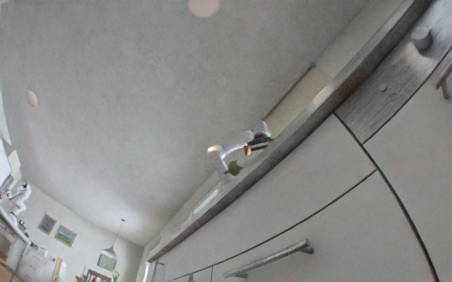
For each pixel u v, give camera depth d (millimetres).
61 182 3057
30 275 1886
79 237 3573
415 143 168
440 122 139
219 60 1682
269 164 439
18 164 2405
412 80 194
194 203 2674
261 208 398
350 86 309
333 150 299
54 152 2507
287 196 347
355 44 1159
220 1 1322
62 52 1498
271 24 1450
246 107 1989
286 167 395
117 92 1875
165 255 816
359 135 261
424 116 164
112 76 1752
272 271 277
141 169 2634
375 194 196
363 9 1198
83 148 2418
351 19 1321
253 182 479
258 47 1592
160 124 2143
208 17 1412
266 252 314
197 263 510
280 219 331
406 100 198
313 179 310
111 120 2108
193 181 2743
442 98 140
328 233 231
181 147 2351
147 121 2118
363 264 163
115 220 3787
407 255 122
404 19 206
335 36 1453
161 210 3306
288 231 299
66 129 2195
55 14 1192
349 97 314
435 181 127
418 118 172
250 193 468
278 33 1498
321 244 231
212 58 1671
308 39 1506
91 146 2387
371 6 1102
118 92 1875
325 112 348
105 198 3226
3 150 1724
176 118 2090
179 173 2648
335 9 1290
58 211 3540
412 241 125
